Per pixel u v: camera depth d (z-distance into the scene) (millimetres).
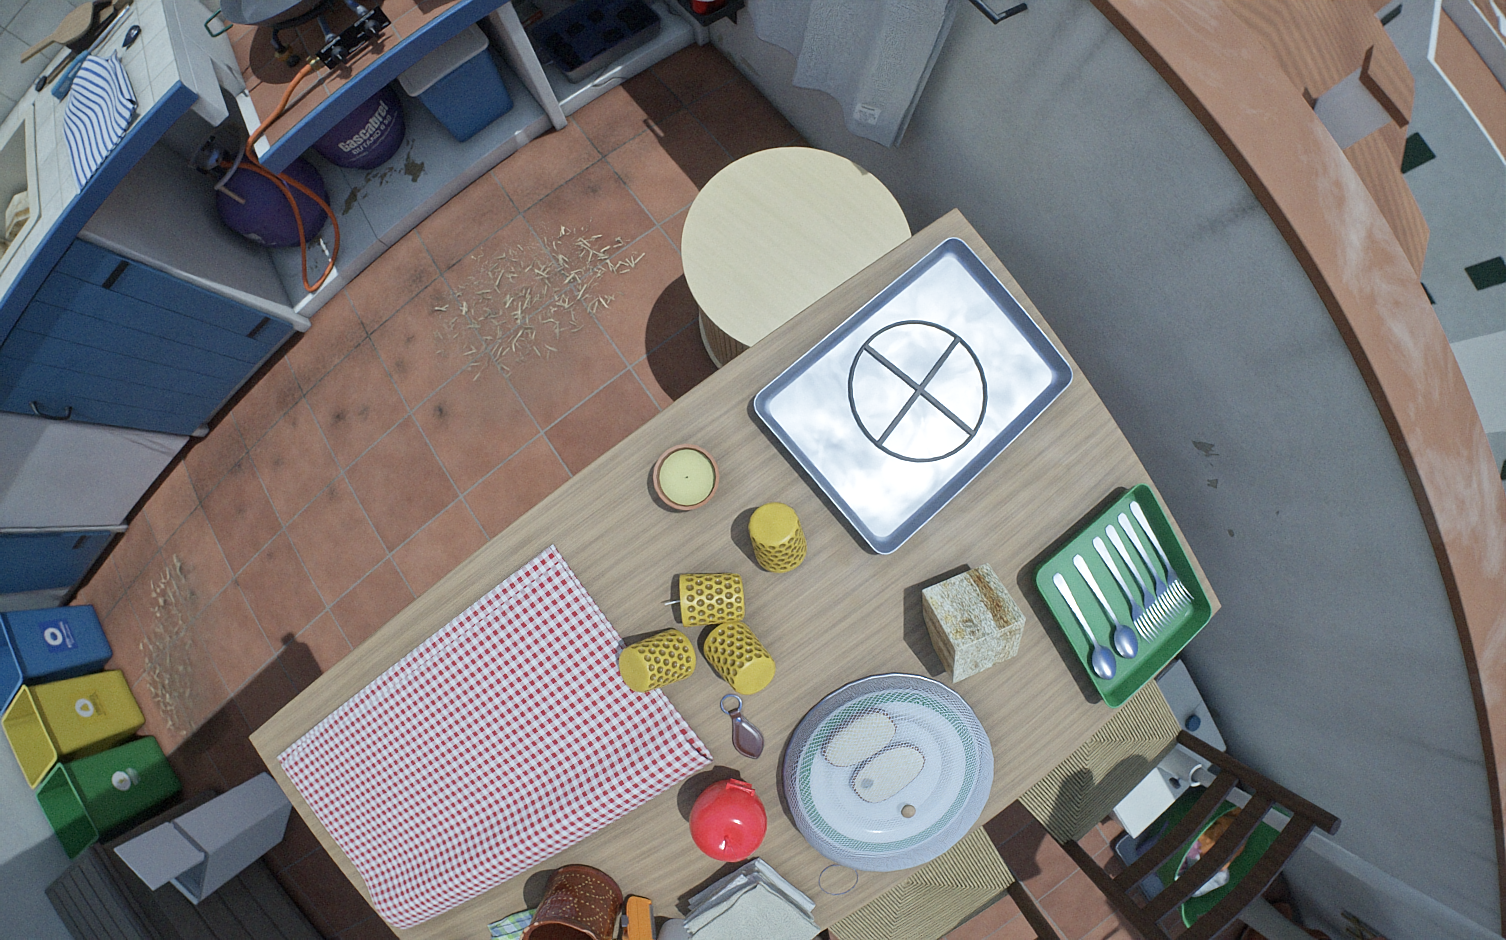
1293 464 758
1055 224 977
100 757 1181
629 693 759
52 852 966
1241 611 1093
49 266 692
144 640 1469
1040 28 693
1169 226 741
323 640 1486
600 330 1557
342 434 1530
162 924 929
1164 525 763
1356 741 854
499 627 765
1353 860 663
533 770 749
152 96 672
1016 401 800
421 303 1560
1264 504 871
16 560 1078
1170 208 718
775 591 782
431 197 1519
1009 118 890
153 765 1364
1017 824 1466
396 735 751
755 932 670
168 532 1500
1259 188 549
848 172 1087
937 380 800
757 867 735
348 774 744
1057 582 779
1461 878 597
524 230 1577
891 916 1023
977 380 801
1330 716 917
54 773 1028
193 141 1202
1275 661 1044
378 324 1555
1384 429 558
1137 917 765
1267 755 1244
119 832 1207
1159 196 722
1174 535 753
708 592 719
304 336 1551
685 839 755
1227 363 792
